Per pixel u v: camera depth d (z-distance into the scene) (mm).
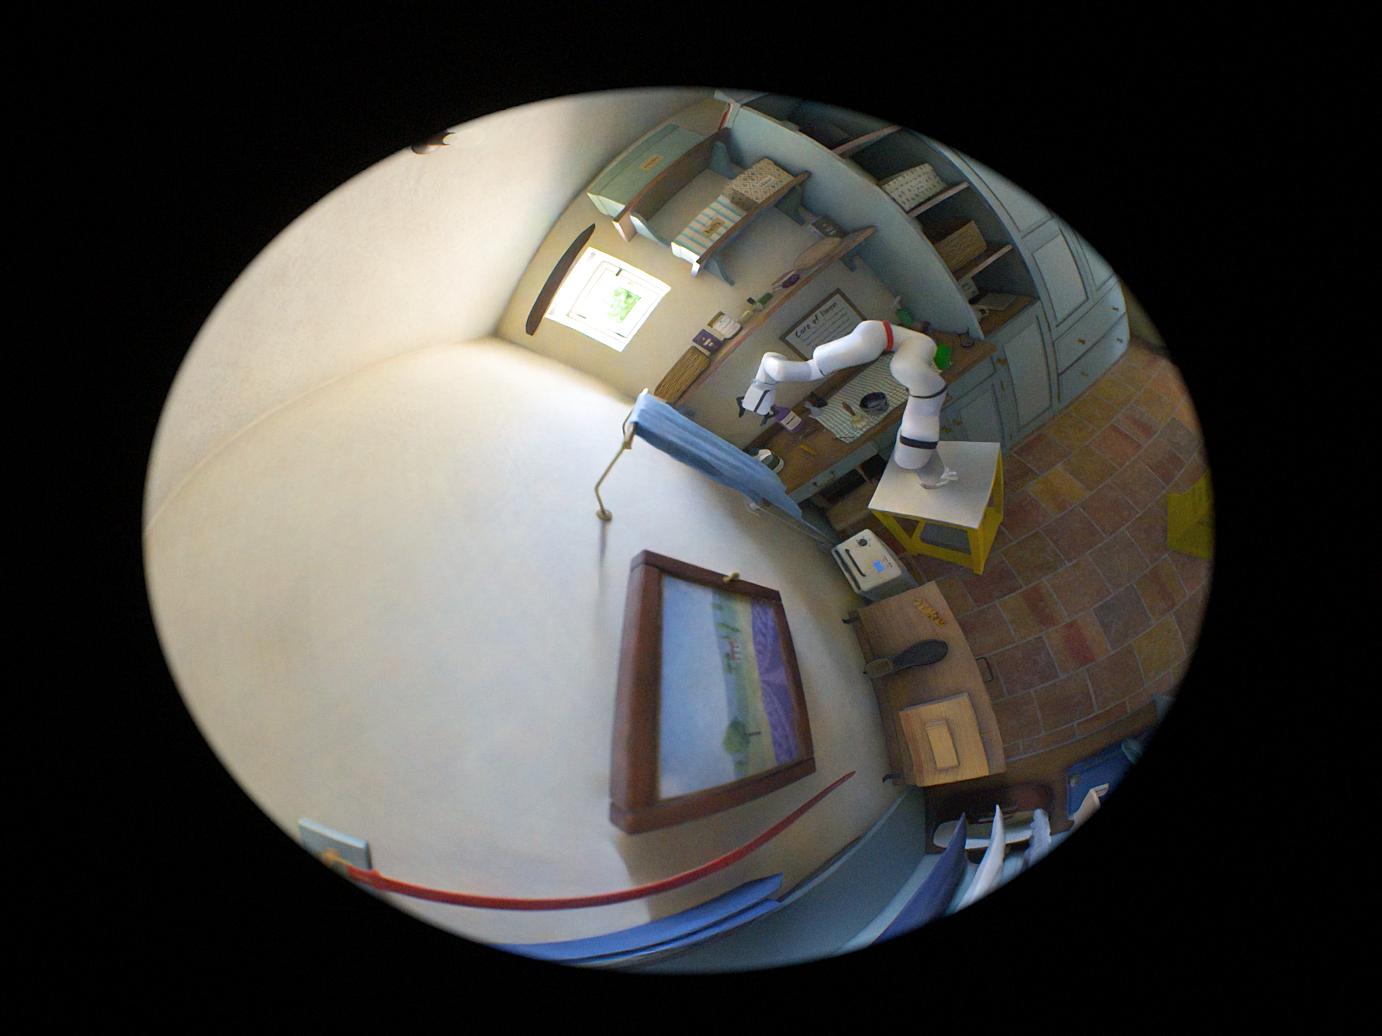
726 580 592
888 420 809
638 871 144
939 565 1081
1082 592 425
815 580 1082
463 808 134
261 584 120
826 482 1084
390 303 290
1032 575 661
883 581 945
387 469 337
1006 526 833
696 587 539
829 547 1535
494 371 699
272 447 173
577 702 321
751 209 391
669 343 999
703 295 806
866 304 748
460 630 292
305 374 208
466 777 169
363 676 175
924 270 390
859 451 973
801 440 1192
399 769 127
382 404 379
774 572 903
